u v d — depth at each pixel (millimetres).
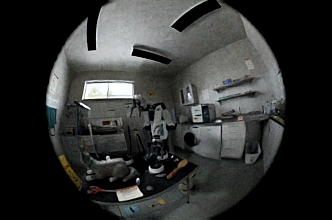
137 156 512
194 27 831
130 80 2242
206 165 1072
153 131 610
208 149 1306
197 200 325
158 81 2915
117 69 1921
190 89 2094
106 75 1746
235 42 814
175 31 991
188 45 1413
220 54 1363
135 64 1953
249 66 761
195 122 1768
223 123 1092
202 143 1452
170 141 1240
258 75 598
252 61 628
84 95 1307
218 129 1167
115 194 121
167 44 1379
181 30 919
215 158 1123
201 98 2110
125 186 218
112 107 1800
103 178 194
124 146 1292
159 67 2355
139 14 463
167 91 3103
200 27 797
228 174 559
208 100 1917
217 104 1692
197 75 2155
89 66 1168
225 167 766
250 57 634
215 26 637
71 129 719
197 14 451
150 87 2660
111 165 298
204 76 1951
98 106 1537
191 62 2169
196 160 1363
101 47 857
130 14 400
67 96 732
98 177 173
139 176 344
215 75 1653
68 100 803
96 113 1475
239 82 1038
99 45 768
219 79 1575
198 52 1653
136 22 633
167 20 700
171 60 1960
